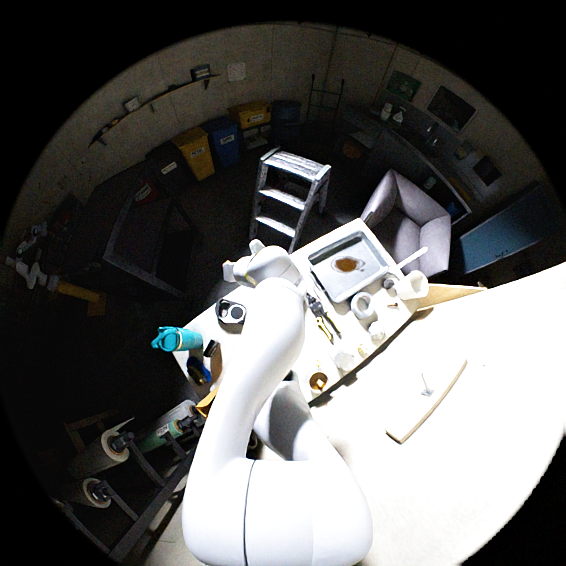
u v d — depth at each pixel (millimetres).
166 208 926
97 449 304
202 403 514
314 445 126
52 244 611
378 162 1373
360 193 1787
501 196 596
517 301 247
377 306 844
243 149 1610
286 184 1412
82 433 1166
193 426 864
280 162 918
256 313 184
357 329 824
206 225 1626
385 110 860
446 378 333
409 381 479
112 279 849
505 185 461
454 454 167
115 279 850
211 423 95
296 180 1755
